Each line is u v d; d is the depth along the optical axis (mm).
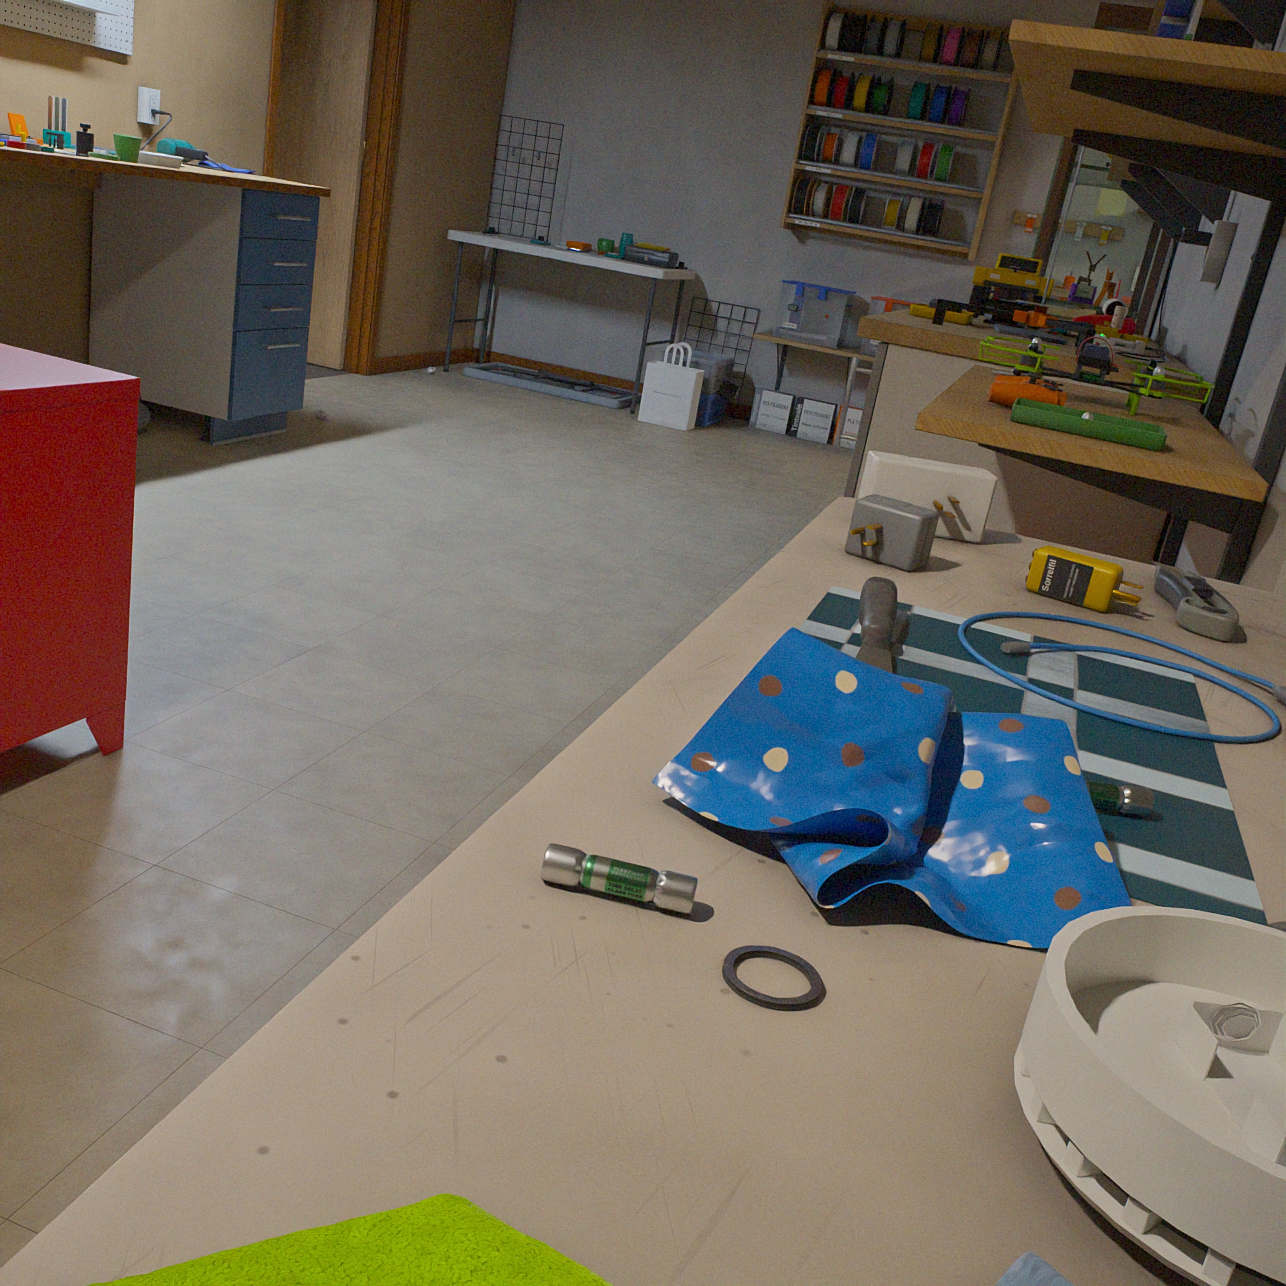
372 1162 305
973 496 1074
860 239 6629
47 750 2157
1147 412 1875
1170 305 3519
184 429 4608
